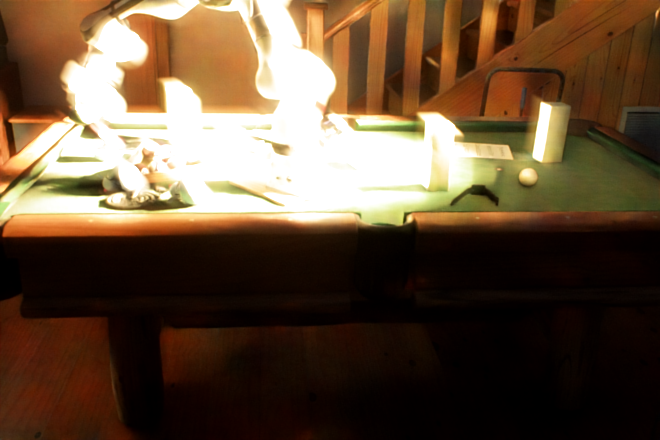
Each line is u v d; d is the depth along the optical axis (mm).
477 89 3841
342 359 2574
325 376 2469
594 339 2212
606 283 1894
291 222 1726
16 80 4458
